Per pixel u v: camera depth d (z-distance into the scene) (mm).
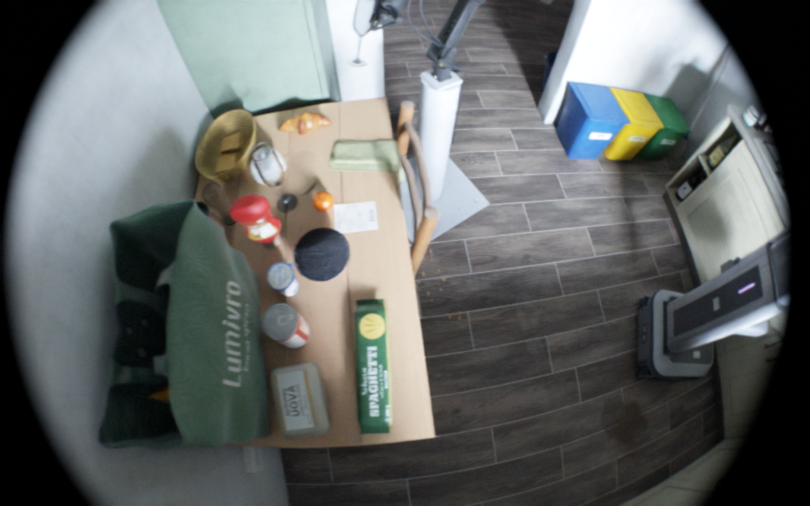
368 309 761
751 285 718
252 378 604
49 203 348
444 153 1421
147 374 485
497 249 1672
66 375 350
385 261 832
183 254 497
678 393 1341
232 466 864
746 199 1036
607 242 1684
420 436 680
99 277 485
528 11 2638
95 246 479
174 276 481
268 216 748
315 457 1311
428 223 775
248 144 978
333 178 924
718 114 1460
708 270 1390
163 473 534
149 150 674
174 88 772
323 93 1058
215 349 508
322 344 758
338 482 1269
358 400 690
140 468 467
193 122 909
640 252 1660
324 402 672
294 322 670
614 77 1599
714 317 908
